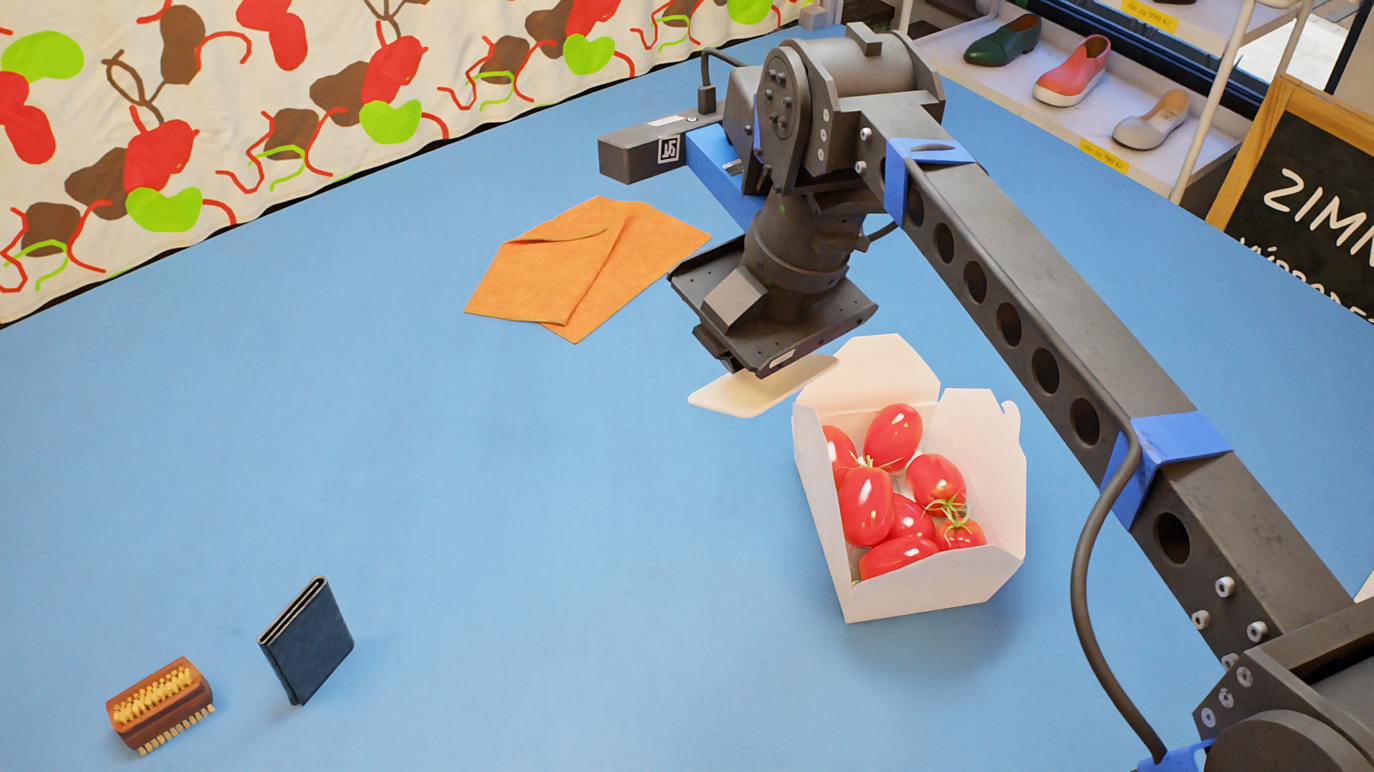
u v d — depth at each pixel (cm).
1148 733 26.5
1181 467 29.8
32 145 106.0
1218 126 206.9
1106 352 33.7
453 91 143.1
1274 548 27.5
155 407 105.9
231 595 89.0
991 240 38.4
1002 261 37.4
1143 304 125.5
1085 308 35.5
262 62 120.6
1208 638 28.5
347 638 84.3
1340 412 112.0
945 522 90.5
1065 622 90.3
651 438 105.7
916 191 46.2
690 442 105.5
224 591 89.2
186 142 120.0
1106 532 98.2
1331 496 102.1
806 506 99.8
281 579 90.7
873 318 121.1
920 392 100.6
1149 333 121.2
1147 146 195.3
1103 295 126.4
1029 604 91.8
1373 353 120.5
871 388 99.2
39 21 98.7
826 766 79.7
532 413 107.7
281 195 134.6
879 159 44.9
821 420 100.4
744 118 57.1
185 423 104.4
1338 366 118.2
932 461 95.3
